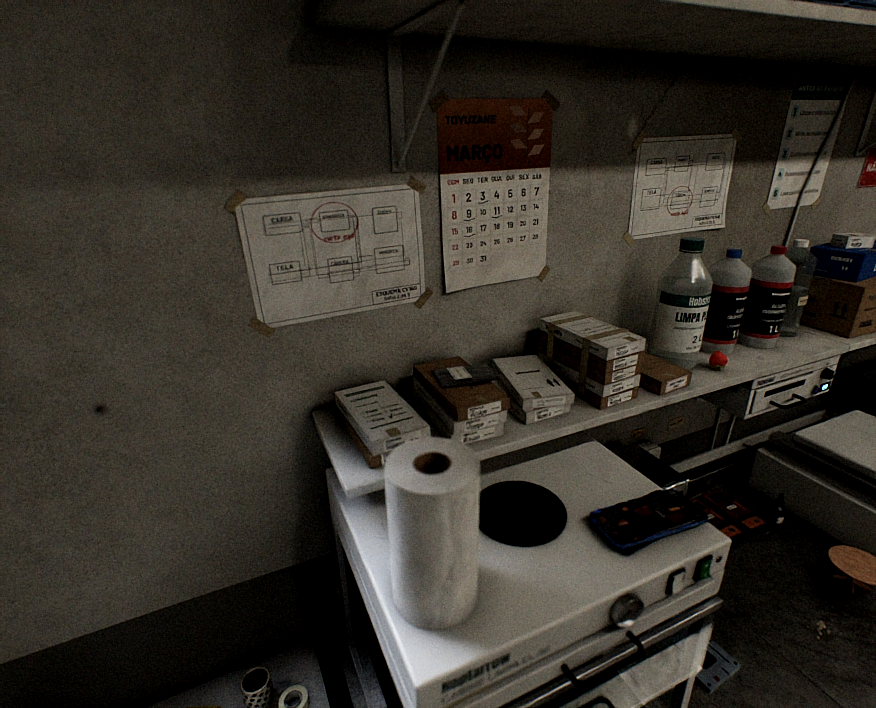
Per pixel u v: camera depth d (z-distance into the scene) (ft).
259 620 3.367
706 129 3.543
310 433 3.040
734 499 4.829
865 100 4.168
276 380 2.831
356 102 2.503
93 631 2.887
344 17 2.140
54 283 2.231
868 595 3.926
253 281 2.588
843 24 2.430
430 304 3.084
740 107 3.608
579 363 3.048
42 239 2.160
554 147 3.071
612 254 3.573
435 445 1.997
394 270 2.894
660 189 3.551
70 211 2.167
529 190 3.097
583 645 2.132
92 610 2.840
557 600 2.110
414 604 1.952
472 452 1.949
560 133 3.055
